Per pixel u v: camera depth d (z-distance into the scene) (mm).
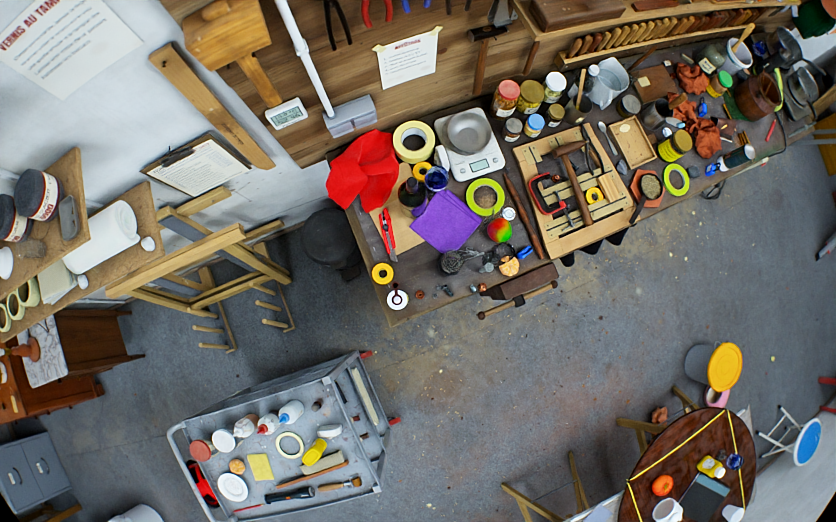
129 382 2118
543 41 1144
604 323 2176
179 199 1273
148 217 1006
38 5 348
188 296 2188
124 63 595
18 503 1364
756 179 2287
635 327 2172
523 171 1345
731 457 1213
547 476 2070
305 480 1328
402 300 1102
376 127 1358
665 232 2238
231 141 1032
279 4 603
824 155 2291
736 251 2225
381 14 787
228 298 2189
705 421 1337
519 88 1230
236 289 1988
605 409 2116
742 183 2281
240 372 2140
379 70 1014
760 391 2107
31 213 599
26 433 2032
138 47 580
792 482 1645
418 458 2088
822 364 2114
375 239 1340
